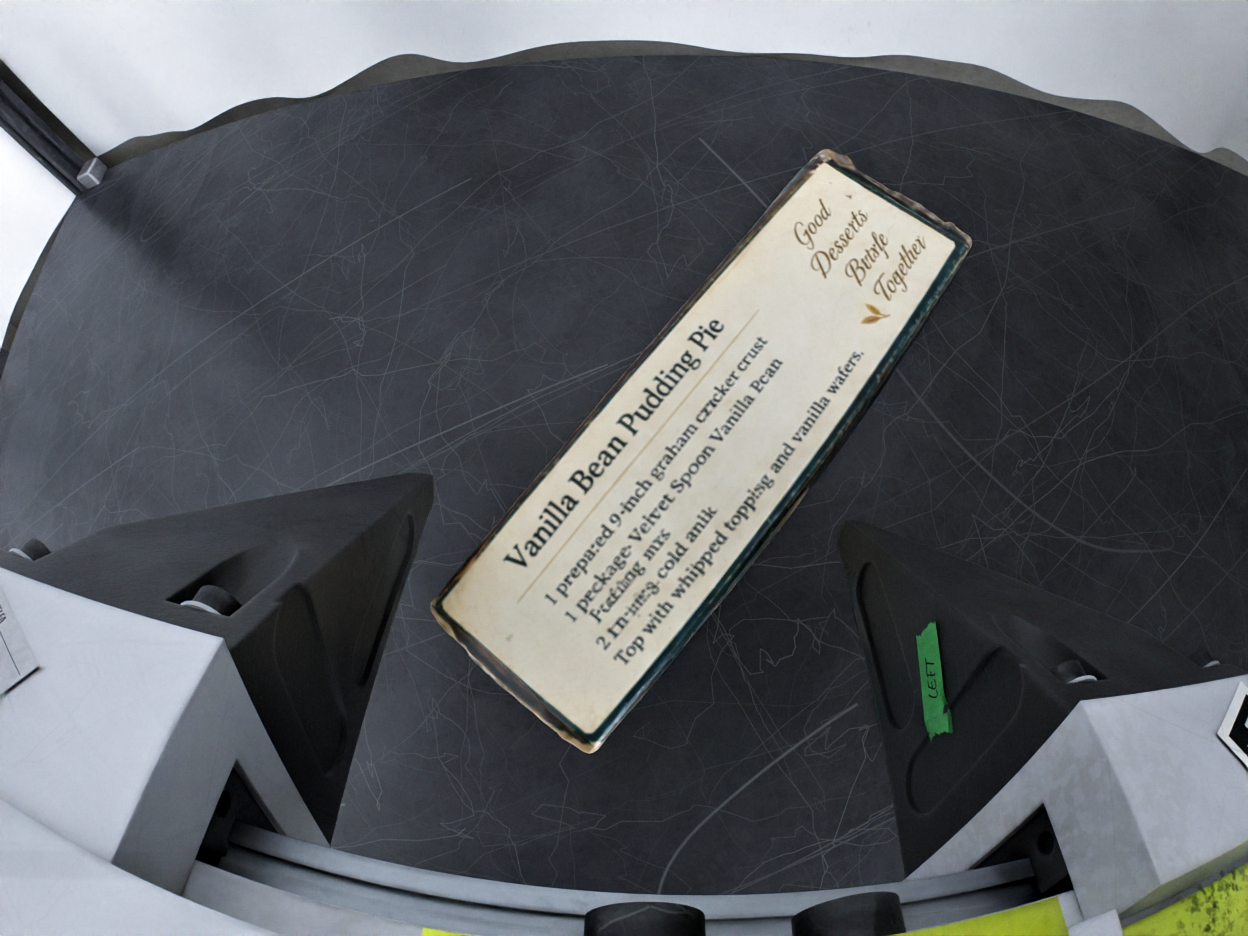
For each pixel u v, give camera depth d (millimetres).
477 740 214
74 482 270
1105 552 204
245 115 371
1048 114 267
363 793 212
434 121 302
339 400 259
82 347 299
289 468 253
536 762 210
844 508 223
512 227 273
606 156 280
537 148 286
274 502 78
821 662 209
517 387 250
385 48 321
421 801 209
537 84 301
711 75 290
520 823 204
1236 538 193
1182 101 231
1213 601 188
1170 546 199
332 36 294
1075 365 226
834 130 272
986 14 243
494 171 285
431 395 254
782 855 191
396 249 278
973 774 57
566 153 283
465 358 257
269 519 72
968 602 71
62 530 263
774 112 279
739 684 210
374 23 300
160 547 57
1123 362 224
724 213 263
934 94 275
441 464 245
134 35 249
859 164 265
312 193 299
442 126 300
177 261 303
